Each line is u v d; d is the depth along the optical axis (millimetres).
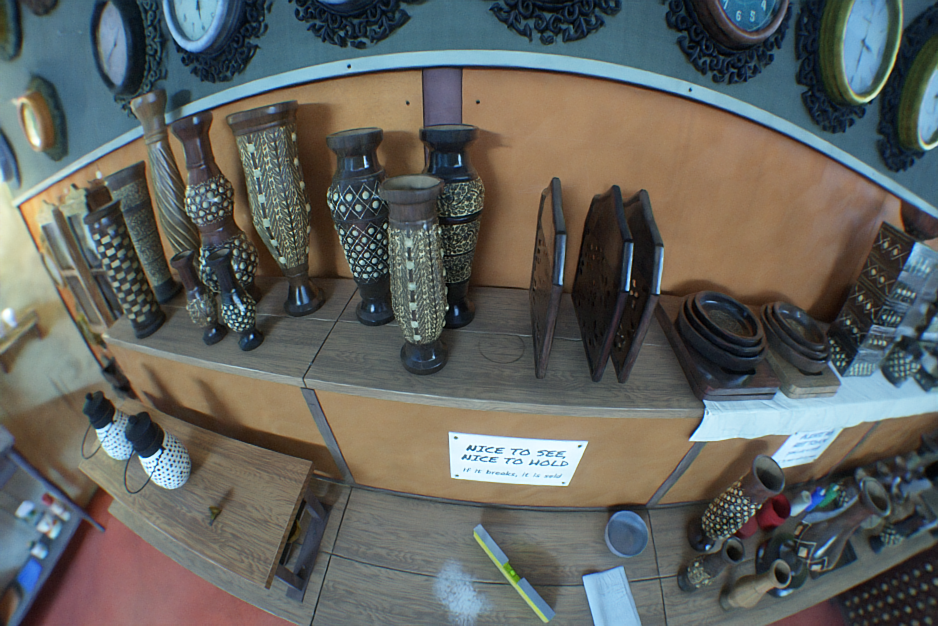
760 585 368
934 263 264
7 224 622
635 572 544
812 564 344
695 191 544
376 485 692
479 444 542
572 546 605
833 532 328
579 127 518
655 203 574
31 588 498
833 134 377
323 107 534
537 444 527
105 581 797
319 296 653
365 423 549
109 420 438
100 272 698
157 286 653
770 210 525
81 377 1134
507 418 496
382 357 542
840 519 324
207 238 533
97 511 1049
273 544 435
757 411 427
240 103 525
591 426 491
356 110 537
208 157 474
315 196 642
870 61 237
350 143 419
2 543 493
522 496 646
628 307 463
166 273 664
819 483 593
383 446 586
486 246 675
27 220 720
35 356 825
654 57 412
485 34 434
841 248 517
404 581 552
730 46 341
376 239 513
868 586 573
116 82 403
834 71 277
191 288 489
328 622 471
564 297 685
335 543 601
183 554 504
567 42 426
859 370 441
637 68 429
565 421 489
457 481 632
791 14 272
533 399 477
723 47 351
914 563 418
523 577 561
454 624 491
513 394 485
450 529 642
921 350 340
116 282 472
